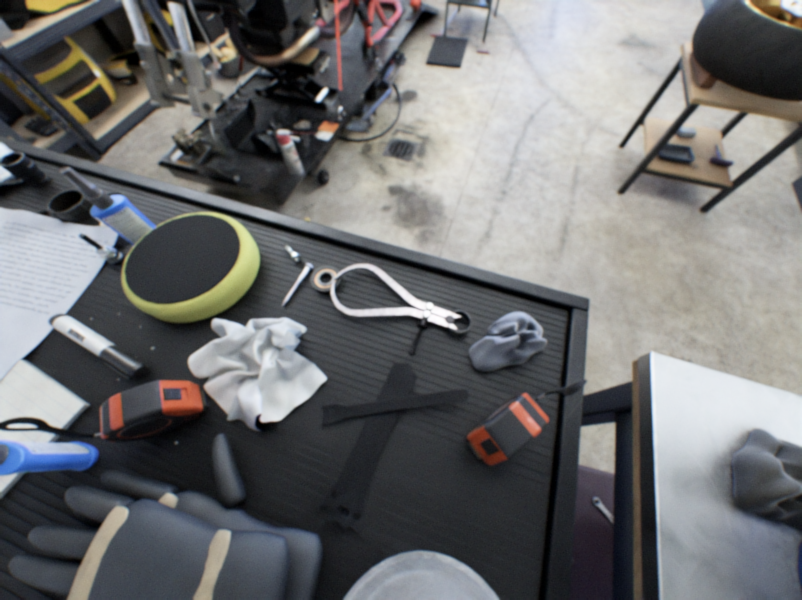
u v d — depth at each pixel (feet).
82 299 1.164
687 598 0.769
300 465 0.901
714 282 4.502
